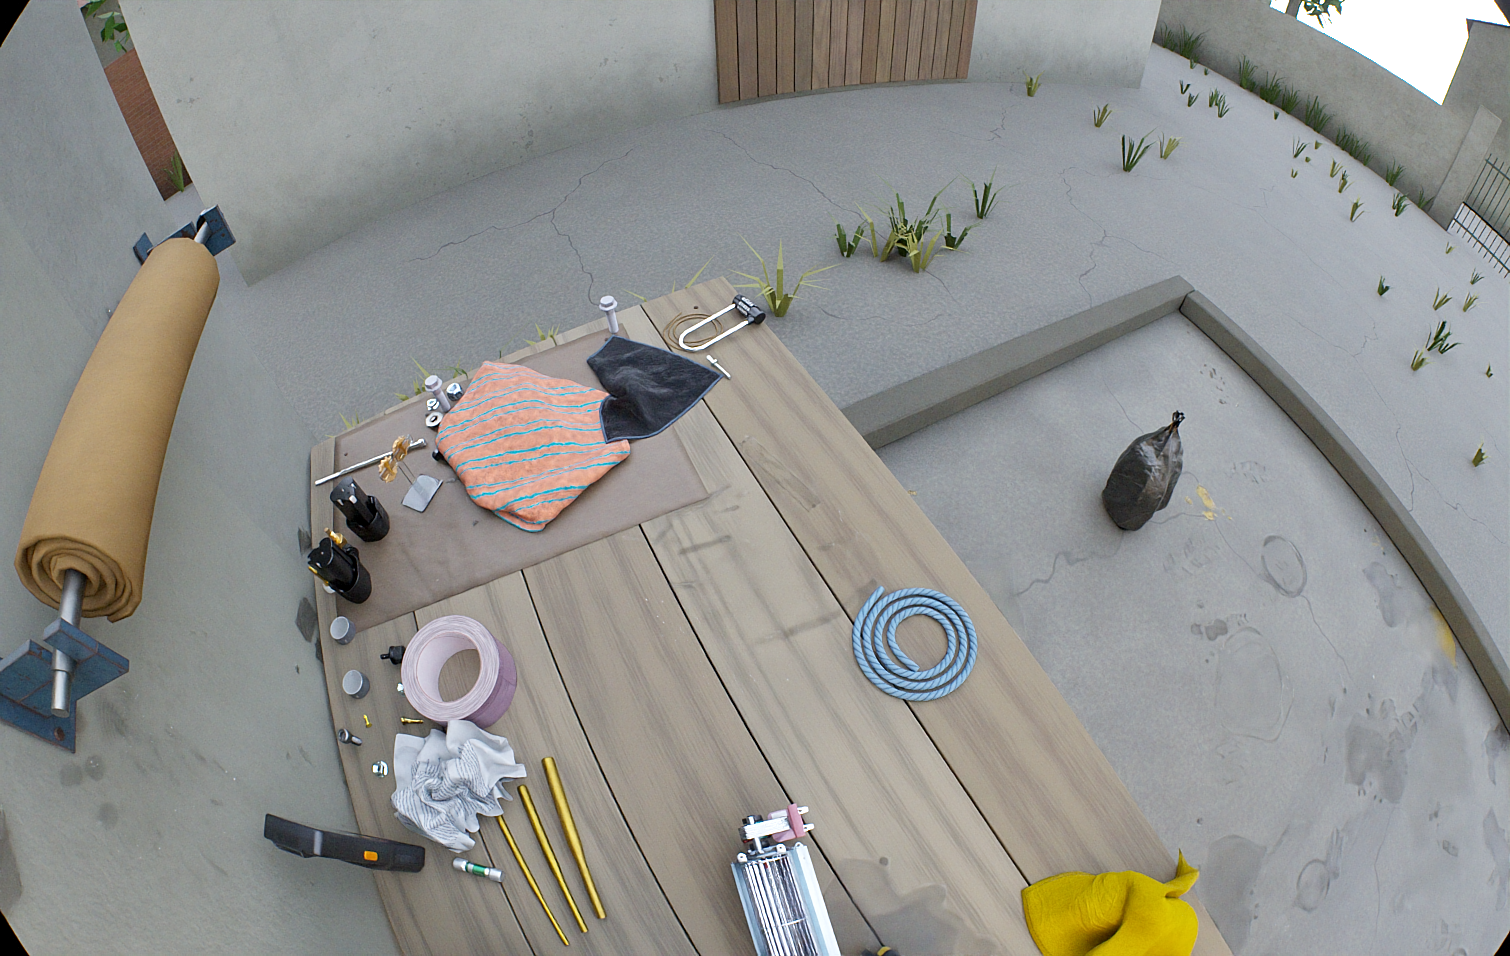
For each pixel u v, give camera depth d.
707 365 0.844
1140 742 1.213
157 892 0.176
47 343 0.226
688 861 0.474
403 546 0.671
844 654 0.597
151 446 0.251
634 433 0.767
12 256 0.175
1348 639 1.282
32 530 0.145
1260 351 1.939
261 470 0.606
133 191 0.357
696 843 0.485
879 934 0.427
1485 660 1.029
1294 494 1.635
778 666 0.591
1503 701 0.921
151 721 0.258
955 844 0.475
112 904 0.133
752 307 0.879
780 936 0.426
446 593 0.636
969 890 0.446
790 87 3.545
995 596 1.481
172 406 0.291
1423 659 1.174
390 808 0.482
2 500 0.163
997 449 1.764
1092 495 1.658
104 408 0.213
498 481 0.697
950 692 0.568
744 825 0.462
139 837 0.188
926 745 0.537
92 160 0.272
